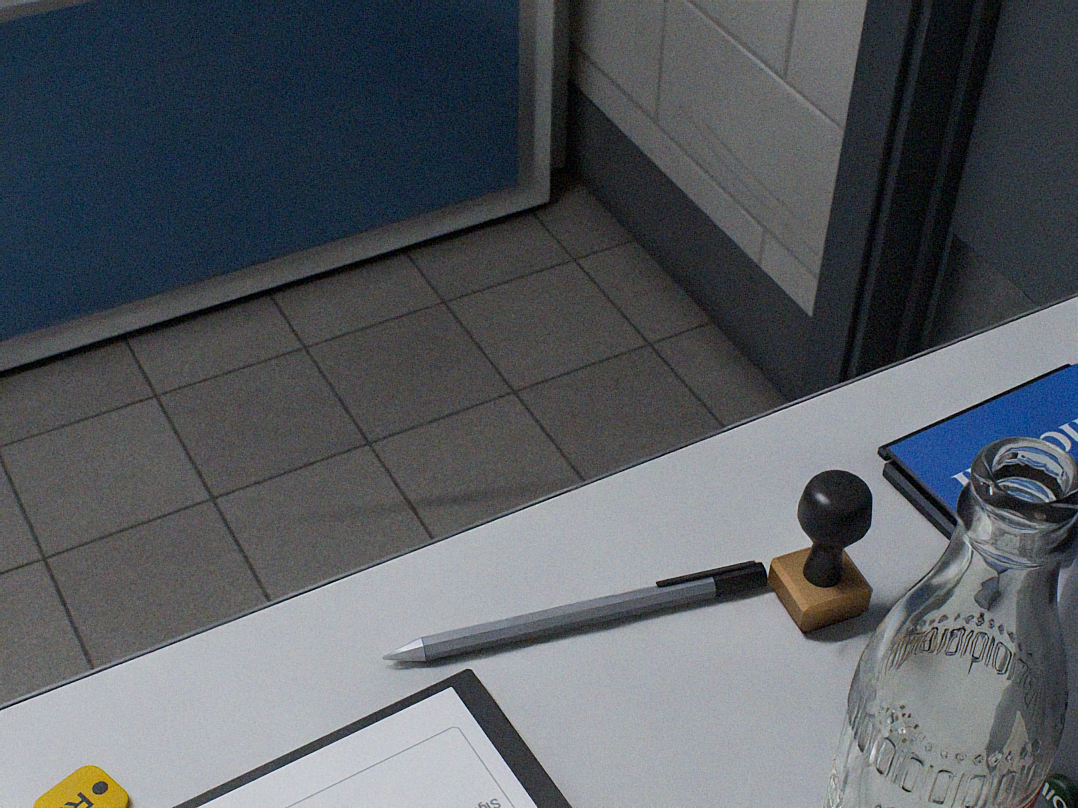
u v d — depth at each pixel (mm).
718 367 2100
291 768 526
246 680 556
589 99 2274
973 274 1764
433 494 1926
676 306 2187
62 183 1909
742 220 2016
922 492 616
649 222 2233
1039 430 631
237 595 1809
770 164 1915
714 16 1920
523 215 2325
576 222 2316
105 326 2073
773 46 1831
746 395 2063
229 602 1801
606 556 600
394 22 1995
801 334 1975
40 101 1829
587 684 558
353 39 1982
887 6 1599
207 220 2045
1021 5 1565
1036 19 1553
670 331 2149
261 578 1827
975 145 1692
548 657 566
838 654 570
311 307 2168
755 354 2091
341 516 1898
